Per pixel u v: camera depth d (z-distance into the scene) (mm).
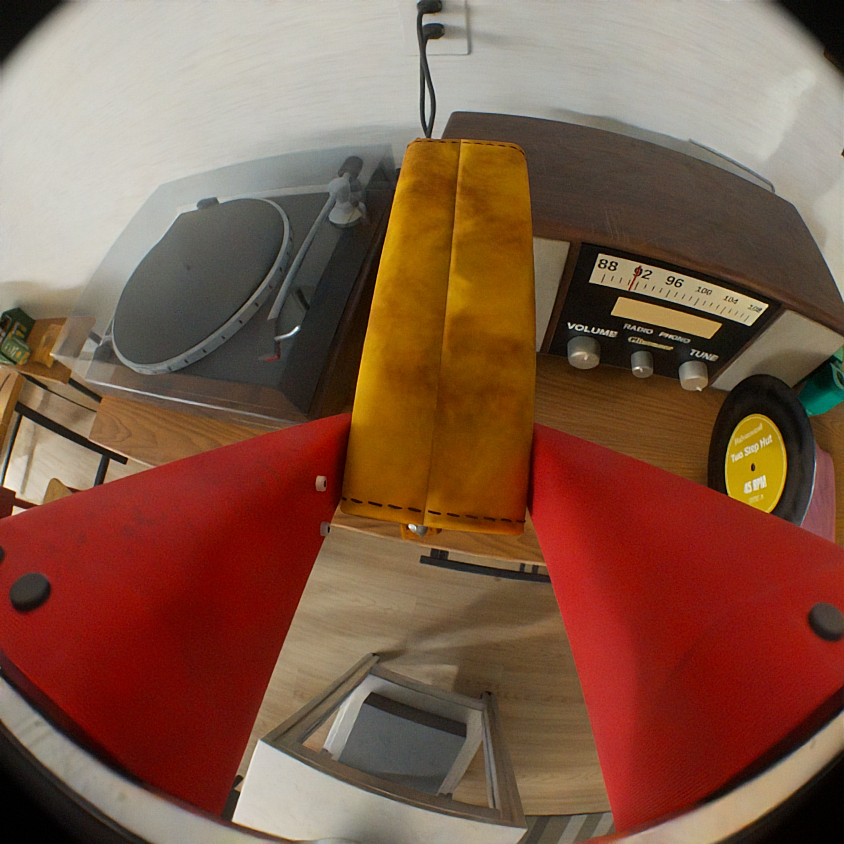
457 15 266
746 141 281
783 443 216
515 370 78
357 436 74
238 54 325
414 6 260
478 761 857
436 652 1025
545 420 392
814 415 341
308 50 332
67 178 510
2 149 323
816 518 277
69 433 1046
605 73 295
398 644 1046
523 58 313
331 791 338
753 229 232
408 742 722
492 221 86
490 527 71
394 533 366
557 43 277
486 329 80
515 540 351
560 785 771
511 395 77
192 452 424
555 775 794
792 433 204
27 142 349
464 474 72
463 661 1005
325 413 352
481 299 81
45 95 255
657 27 198
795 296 201
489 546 352
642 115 333
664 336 310
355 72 370
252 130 473
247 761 884
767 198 251
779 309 217
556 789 766
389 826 307
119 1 147
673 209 243
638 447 368
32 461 1491
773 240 226
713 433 335
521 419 76
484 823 299
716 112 269
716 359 311
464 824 301
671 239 229
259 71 361
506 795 383
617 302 290
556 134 294
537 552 344
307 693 997
